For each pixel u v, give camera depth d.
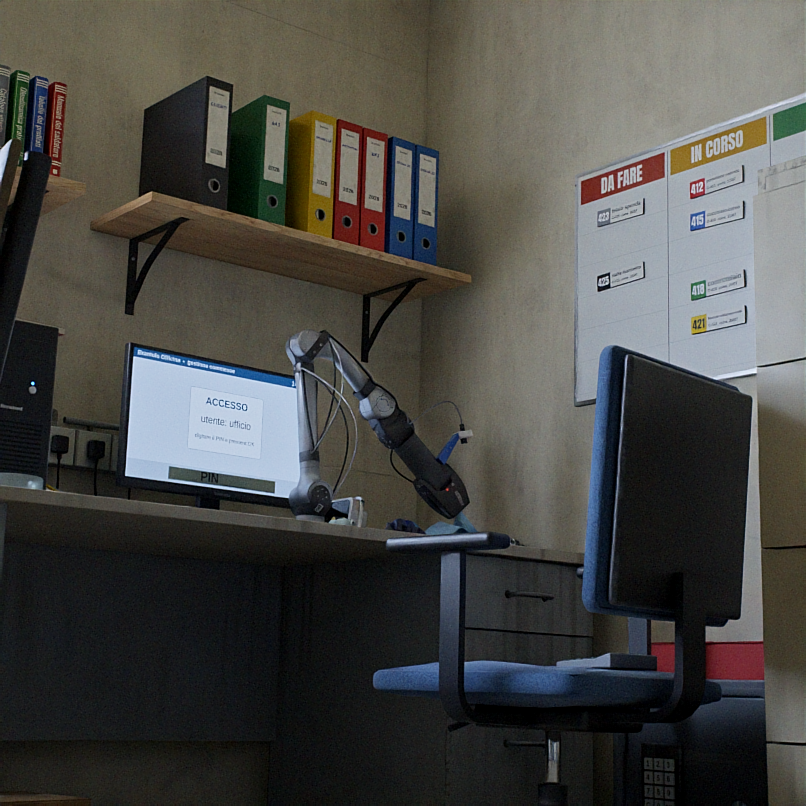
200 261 3.756
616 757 2.903
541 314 3.804
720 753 2.713
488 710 2.569
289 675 3.556
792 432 2.414
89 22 3.656
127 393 3.293
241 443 3.479
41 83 3.319
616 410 2.373
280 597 3.626
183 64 3.812
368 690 3.309
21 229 1.053
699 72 3.504
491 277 3.982
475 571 3.178
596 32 3.806
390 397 3.443
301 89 4.042
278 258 3.751
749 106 3.367
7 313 1.037
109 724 3.296
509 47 4.072
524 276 3.878
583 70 3.822
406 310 4.163
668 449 2.439
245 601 3.562
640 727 2.554
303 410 3.356
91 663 3.289
